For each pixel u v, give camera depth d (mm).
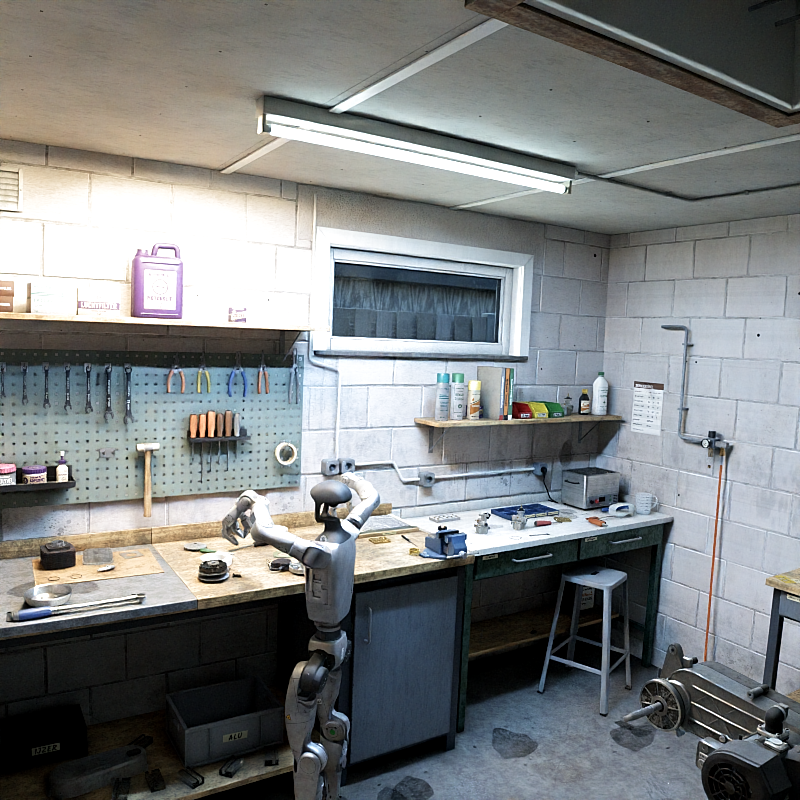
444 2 1364
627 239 4110
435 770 2912
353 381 3371
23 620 2068
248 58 1691
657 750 3100
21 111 2149
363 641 2739
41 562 2566
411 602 2846
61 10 1435
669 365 3880
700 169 2545
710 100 1764
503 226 3773
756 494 3438
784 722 1395
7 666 2659
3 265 2533
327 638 2410
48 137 2454
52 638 2144
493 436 3873
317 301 3209
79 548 2751
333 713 2588
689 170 2570
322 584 2340
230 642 3155
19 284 2569
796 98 1803
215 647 3119
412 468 3604
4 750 2459
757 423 3433
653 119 2016
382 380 3457
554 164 2562
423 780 2837
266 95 1961
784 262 3301
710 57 1610
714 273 3626
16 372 2572
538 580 4168
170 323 2630
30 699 2718
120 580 2463
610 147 2335
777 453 3344
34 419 2620
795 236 3252
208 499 3041
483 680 3732
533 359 3978
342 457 3378
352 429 3399
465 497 3814
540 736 3199
